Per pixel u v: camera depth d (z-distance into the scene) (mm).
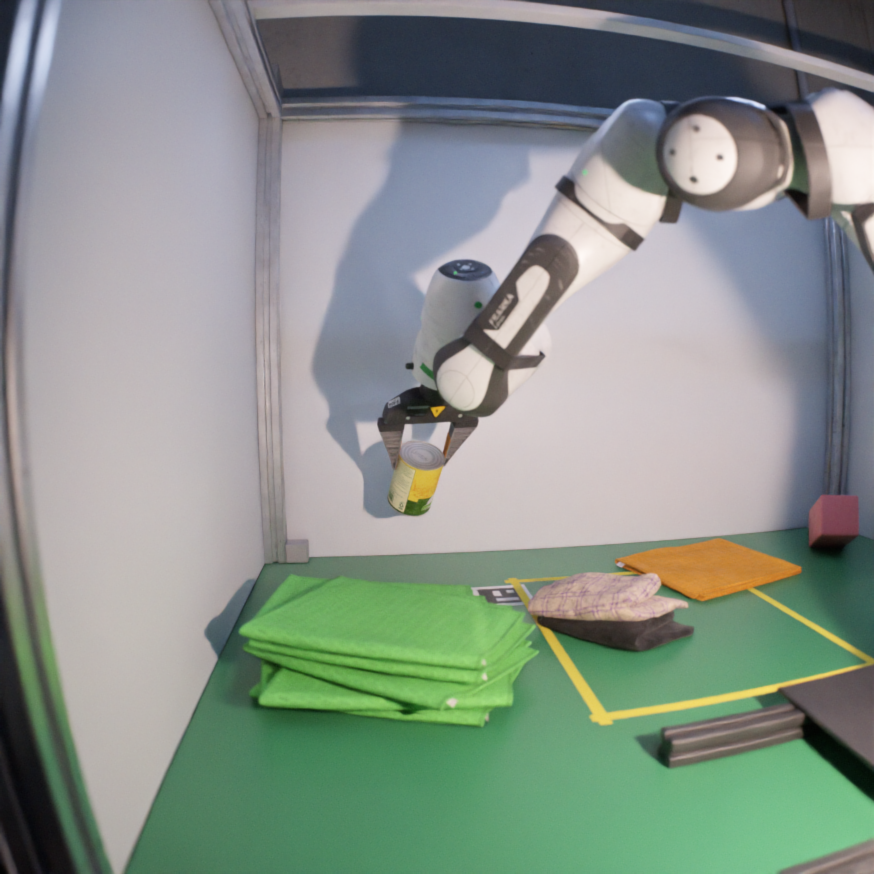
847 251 1261
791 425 1324
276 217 1136
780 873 345
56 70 331
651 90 1572
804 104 467
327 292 1198
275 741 603
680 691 686
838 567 1064
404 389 1231
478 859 436
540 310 700
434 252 1212
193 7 614
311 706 633
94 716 398
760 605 924
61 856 254
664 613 826
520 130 1205
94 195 424
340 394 1219
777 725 547
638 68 1561
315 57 1447
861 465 1260
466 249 1217
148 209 550
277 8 777
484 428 1253
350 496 1239
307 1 775
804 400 1323
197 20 638
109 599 453
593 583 873
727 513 1326
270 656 700
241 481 1006
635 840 444
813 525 1169
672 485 1306
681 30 831
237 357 990
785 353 1307
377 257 1202
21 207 253
